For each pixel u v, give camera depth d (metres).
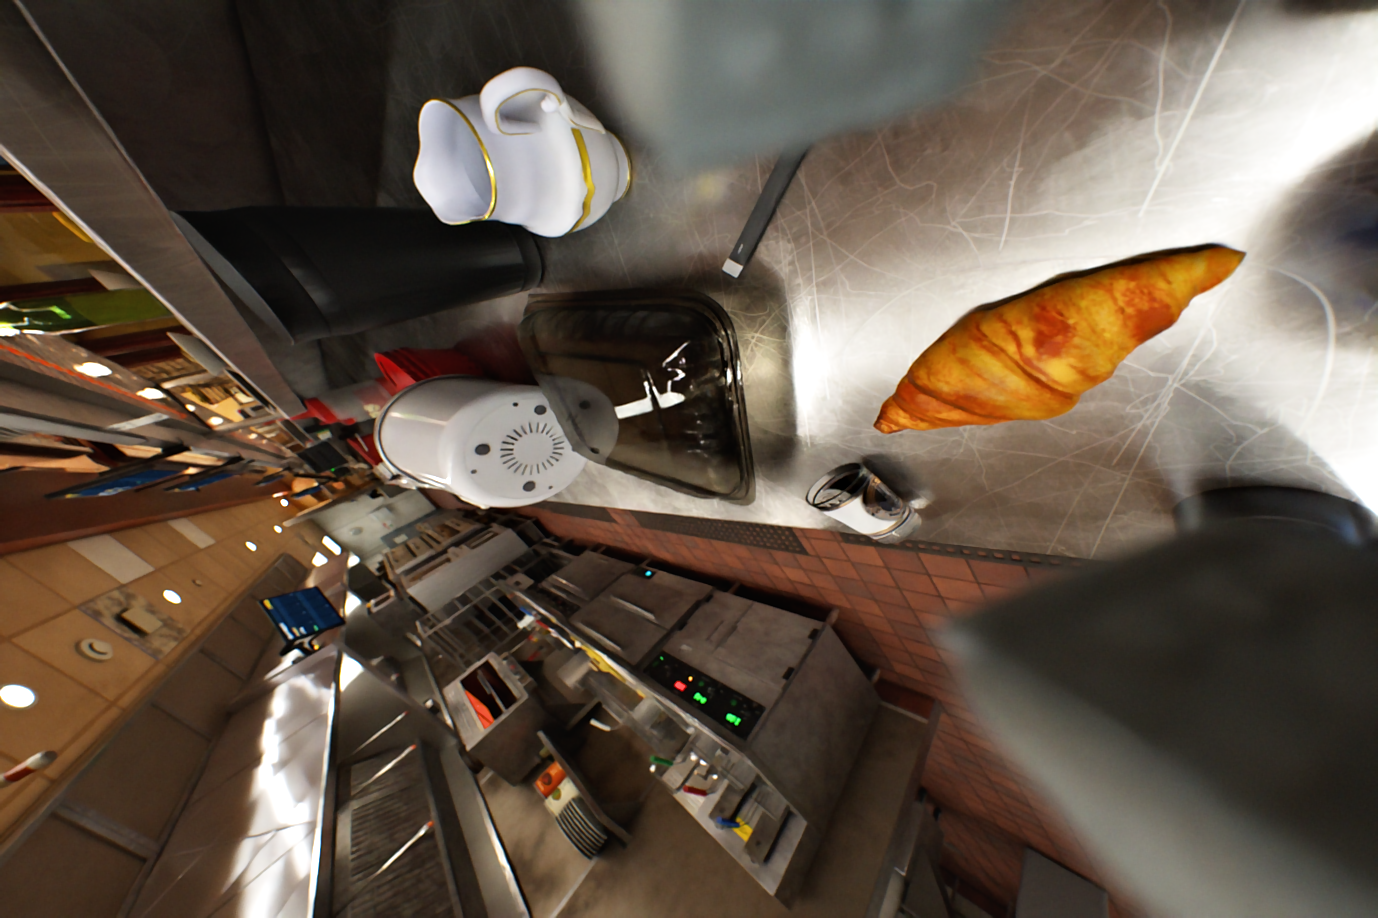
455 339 0.571
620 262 0.287
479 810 2.471
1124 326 0.135
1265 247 0.123
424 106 0.176
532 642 4.069
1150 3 0.110
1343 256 0.117
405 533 11.370
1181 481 0.173
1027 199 0.147
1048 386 0.153
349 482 9.330
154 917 1.274
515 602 4.272
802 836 1.627
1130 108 0.122
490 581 4.617
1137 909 2.247
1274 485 0.157
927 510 0.265
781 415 0.289
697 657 2.072
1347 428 0.137
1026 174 0.143
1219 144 0.117
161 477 1.424
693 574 3.060
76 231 0.803
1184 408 0.158
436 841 2.123
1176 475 0.173
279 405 0.878
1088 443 0.185
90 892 1.305
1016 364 0.153
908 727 2.024
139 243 0.285
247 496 6.386
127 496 3.261
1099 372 0.146
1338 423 0.137
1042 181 0.142
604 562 3.571
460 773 2.788
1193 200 0.126
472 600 4.086
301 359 1.390
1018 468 0.212
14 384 0.768
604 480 0.575
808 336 0.236
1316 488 0.150
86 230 0.259
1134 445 0.175
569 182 0.197
